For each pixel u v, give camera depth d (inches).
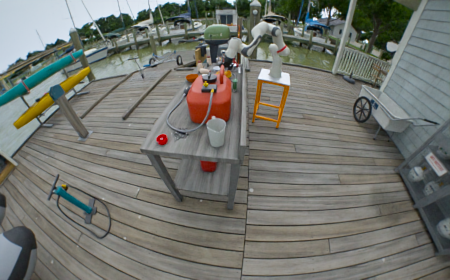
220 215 48.62
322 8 774.85
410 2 49.06
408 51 44.36
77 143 77.16
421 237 24.40
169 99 104.94
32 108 74.91
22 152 72.70
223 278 33.62
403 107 55.85
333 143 68.78
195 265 36.69
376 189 46.12
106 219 45.65
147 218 47.52
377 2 251.01
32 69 76.45
